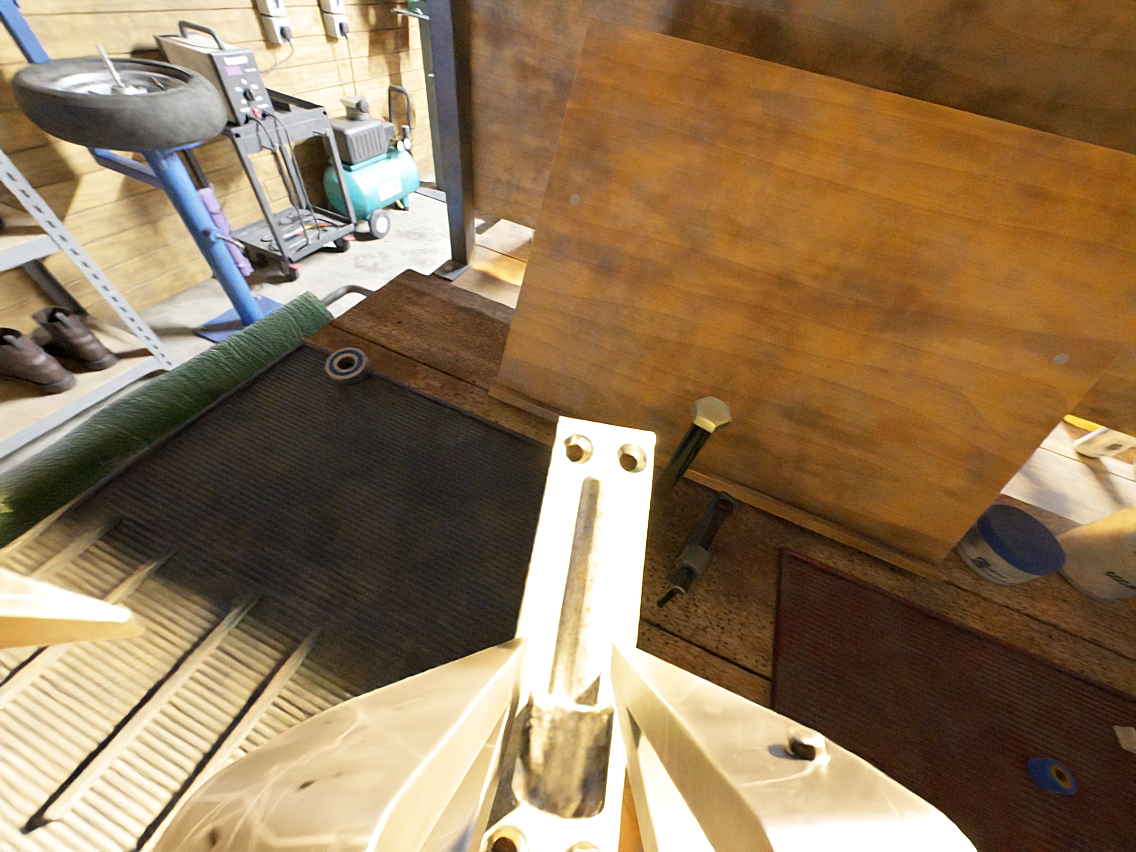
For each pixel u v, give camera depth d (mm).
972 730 292
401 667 267
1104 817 271
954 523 347
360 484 346
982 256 290
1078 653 344
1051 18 301
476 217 2512
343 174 1815
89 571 276
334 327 472
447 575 308
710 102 305
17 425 1134
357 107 1878
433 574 307
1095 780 283
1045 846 256
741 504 392
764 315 338
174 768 223
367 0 1968
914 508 352
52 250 1054
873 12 331
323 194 2145
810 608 334
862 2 330
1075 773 284
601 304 372
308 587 290
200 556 292
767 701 288
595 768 81
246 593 282
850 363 332
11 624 70
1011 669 325
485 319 516
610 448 139
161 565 284
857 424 344
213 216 1343
